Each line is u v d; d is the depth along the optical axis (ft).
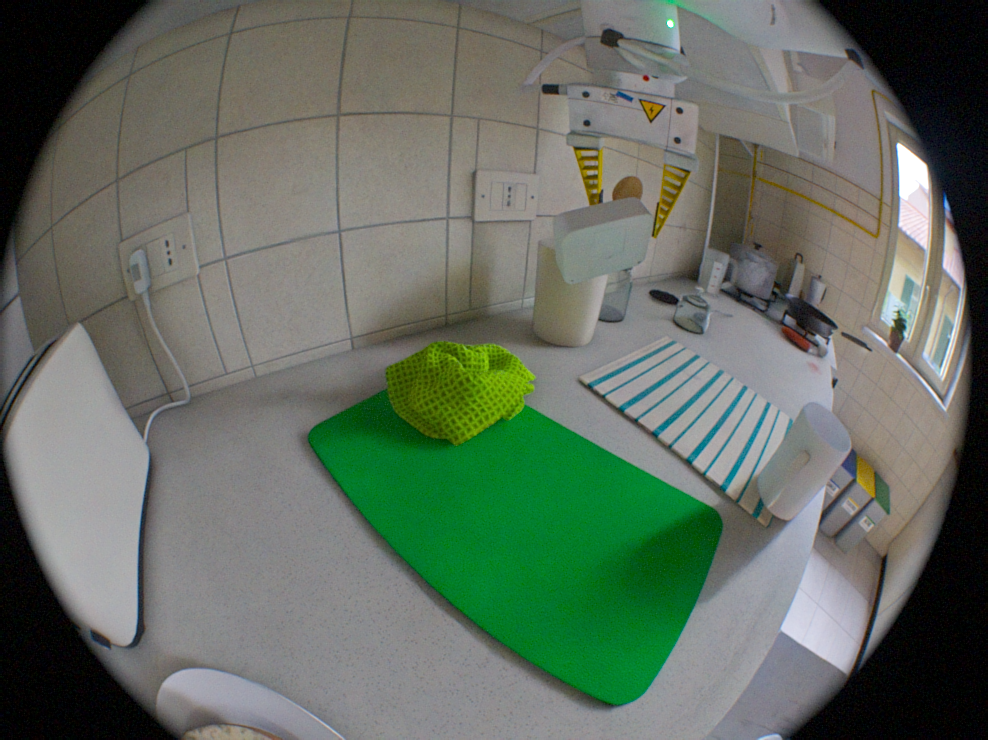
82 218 0.363
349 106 0.922
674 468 0.936
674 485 0.875
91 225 0.421
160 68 0.291
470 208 1.461
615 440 1.058
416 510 0.792
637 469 0.925
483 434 1.050
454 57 0.992
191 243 0.806
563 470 0.931
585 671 0.417
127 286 0.662
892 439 1.720
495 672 0.439
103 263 0.543
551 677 0.422
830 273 2.829
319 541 0.679
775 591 0.453
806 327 2.143
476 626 0.540
